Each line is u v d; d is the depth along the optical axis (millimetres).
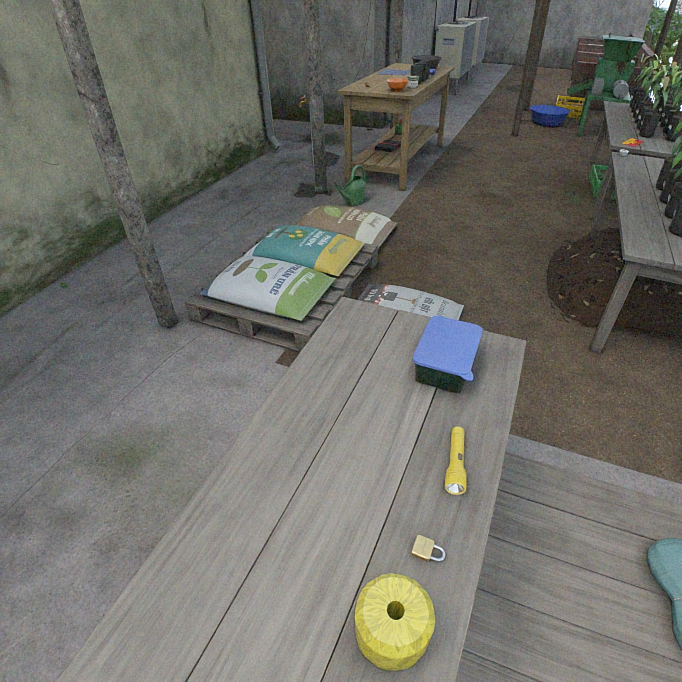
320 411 1113
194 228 3487
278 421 1091
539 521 1608
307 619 753
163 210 3704
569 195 3838
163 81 3336
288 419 1096
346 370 1221
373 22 4752
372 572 814
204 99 3792
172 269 3023
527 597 1409
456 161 4517
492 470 972
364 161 3994
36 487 1756
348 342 1309
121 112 3074
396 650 623
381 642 628
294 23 5081
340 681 683
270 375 2226
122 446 1911
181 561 834
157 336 2479
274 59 5446
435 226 3412
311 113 3509
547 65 8878
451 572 809
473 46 7131
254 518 900
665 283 2356
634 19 7816
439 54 6577
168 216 3674
